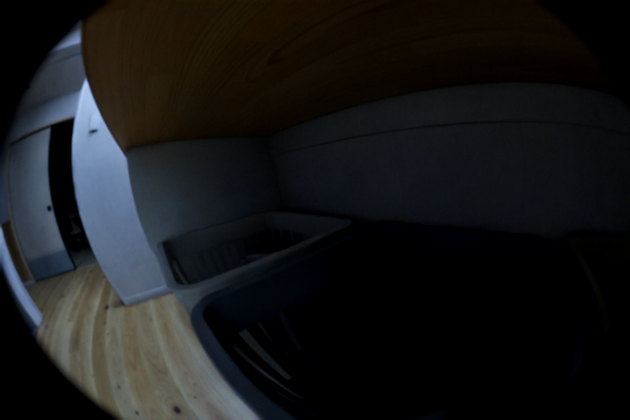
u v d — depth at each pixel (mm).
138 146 377
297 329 267
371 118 406
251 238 673
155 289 776
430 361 126
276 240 686
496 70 161
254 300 222
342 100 375
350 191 534
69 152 1691
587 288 65
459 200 350
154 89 161
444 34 110
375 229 406
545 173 210
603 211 110
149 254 780
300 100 351
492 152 277
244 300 212
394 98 353
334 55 183
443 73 217
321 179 592
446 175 355
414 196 417
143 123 256
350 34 134
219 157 567
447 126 320
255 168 666
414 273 385
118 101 141
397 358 138
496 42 91
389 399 88
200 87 206
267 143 688
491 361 101
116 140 272
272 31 117
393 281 516
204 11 60
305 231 582
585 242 129
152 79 136
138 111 201
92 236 535
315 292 293
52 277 539
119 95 129
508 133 241
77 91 575
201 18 68
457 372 109
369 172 478
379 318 197
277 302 246
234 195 619
